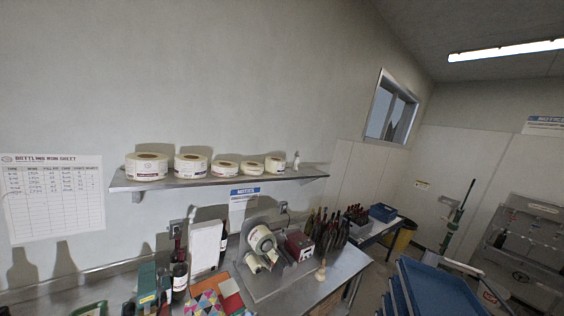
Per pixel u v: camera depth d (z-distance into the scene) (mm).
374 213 2639
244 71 1138
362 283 2393
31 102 687
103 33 744
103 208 912
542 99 2392
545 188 2371
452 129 3094
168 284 898
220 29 992
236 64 1097
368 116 2183
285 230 1422
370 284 2401
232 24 1020
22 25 629
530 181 2464
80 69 736
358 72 1835
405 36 2049
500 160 2673
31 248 801
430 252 1309
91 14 711
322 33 1418
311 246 1375
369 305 2093
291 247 1383
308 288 1161
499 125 2682
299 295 1101
